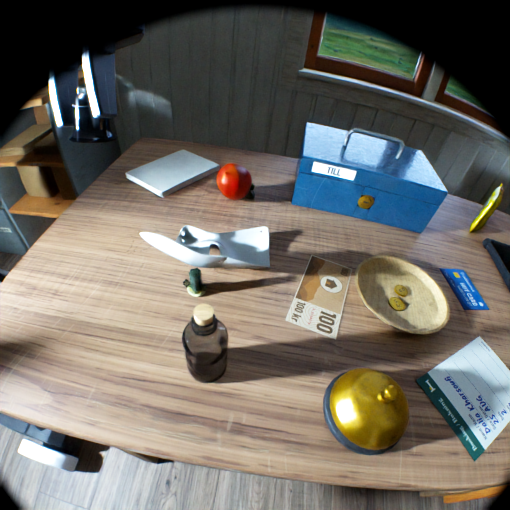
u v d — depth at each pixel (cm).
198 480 91.4
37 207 114.9
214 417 25.0
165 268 35.5
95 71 16.6
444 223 51.3
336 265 39.4
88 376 25.9
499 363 32.0
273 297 34.5
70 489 83.4
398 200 43.3
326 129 49.9
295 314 33.2
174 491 88.3
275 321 32.3
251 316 32.4
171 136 118.8
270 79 96.0
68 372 25.8
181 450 23.0
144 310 31.3
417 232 47.3
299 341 31.0
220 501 88.1
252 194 48.6
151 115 111.7
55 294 31.2
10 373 24.8
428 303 36.1
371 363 30.3
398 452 24.6
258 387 27.2
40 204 116.4
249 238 39.7
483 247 48.2
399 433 22.6
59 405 23.8
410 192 41.8
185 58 92.2
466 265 43.8
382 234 45.7
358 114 101.5
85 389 25.1
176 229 40.5
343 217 47.4
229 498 89.0
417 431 26.0
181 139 119.6
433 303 36.1
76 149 94.6
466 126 94.6
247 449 23.7
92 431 22.9
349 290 36.8
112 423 23.6
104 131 20.5
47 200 118.6
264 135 114.2
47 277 32.5
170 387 26.3
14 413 22.6
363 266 38.0
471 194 118.5
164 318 30.9
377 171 40.7
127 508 83.0
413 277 38.9
